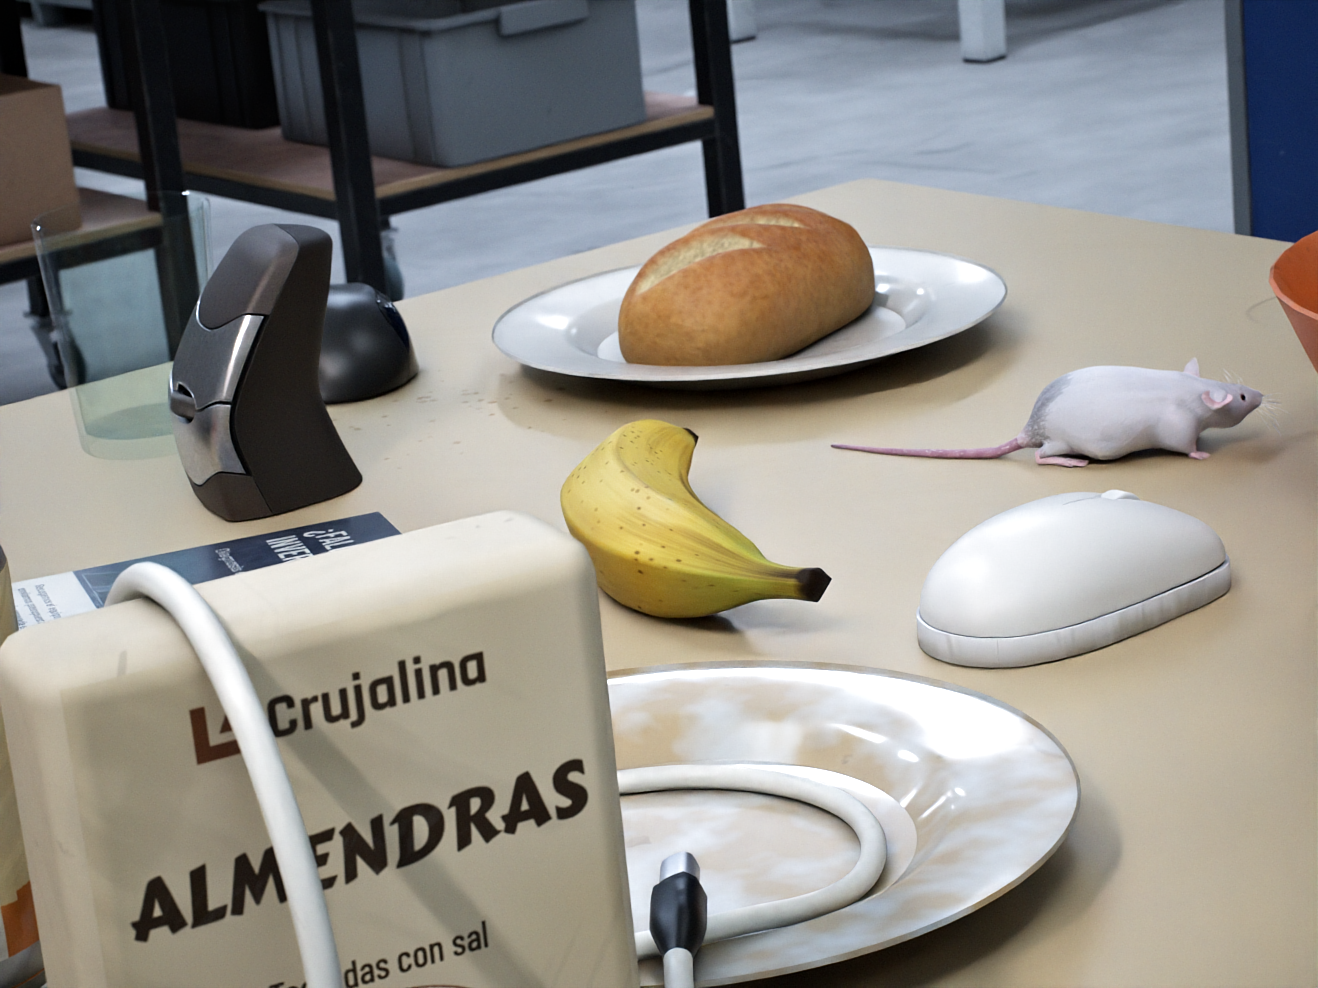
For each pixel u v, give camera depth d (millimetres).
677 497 986
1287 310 997
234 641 578
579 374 1197
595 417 1204
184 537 1110
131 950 580
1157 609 933
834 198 1525
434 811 603
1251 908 752
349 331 1262
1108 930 748
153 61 3581
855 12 6761
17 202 3532
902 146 5393
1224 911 752
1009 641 912
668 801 833
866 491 1086
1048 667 913
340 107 3597
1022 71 5938
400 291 4608
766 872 785
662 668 891
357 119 3613
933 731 834
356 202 3632
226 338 1108
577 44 3776
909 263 1320
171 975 585
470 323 1361
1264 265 1326
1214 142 5186
